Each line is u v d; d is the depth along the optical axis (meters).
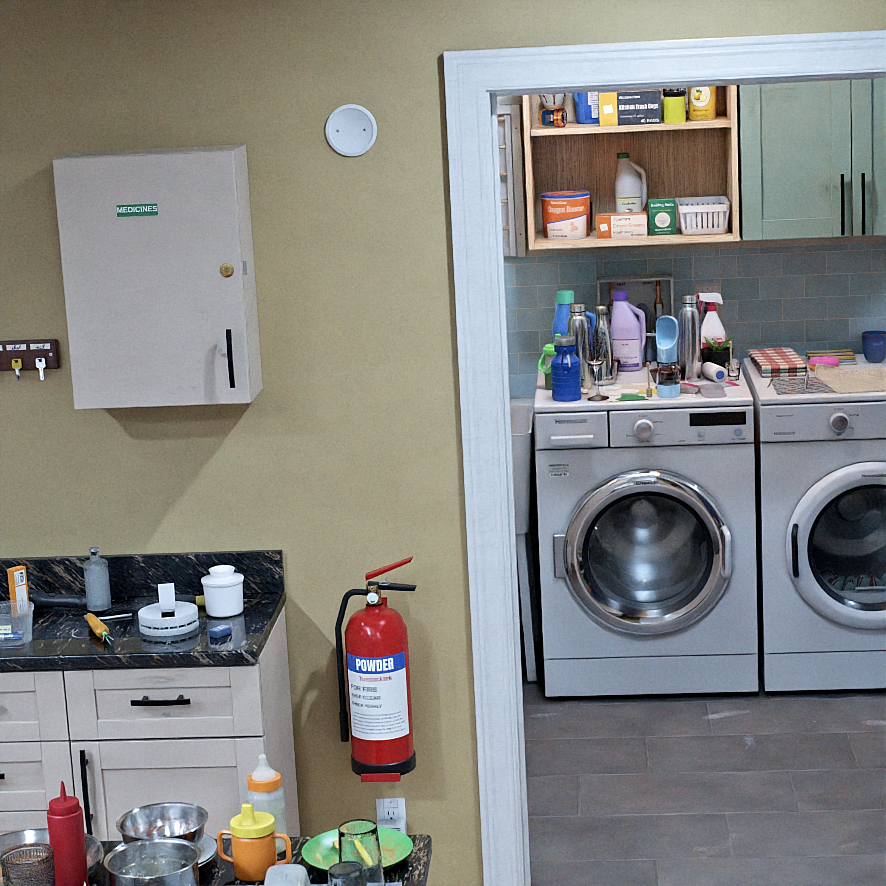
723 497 6.555
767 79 4.577
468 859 5.025
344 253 4.723
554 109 6.849
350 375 4.784
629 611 6.624
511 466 4.874
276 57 4.638
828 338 7.200
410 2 4.592
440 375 4.770
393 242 4.711
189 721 4.533
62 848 3.192
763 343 7.219
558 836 5.692
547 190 7.140
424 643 4.913
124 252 4.573
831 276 7.153
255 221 4.721
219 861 3.387
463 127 4.629
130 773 4.577
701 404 6.491
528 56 4.585
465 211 4.667
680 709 6.626
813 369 6.845
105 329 4.613
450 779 4.983
